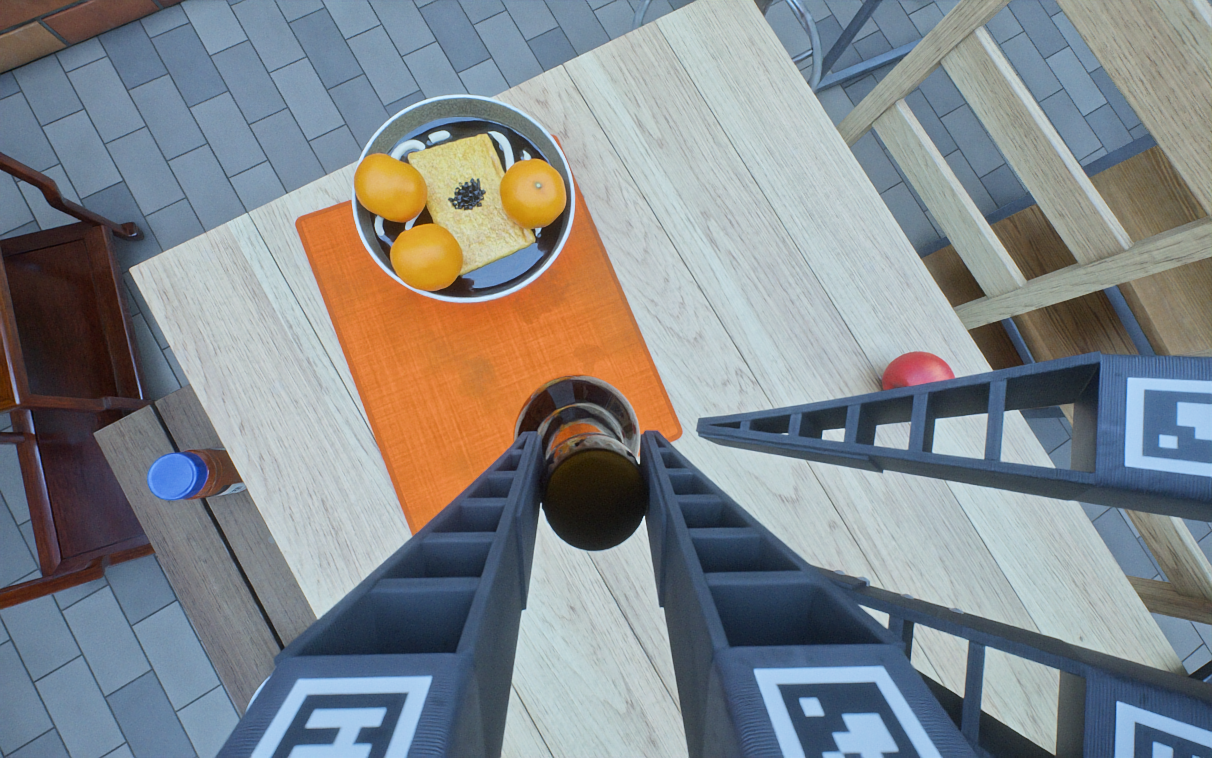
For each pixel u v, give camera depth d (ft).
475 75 4.342
